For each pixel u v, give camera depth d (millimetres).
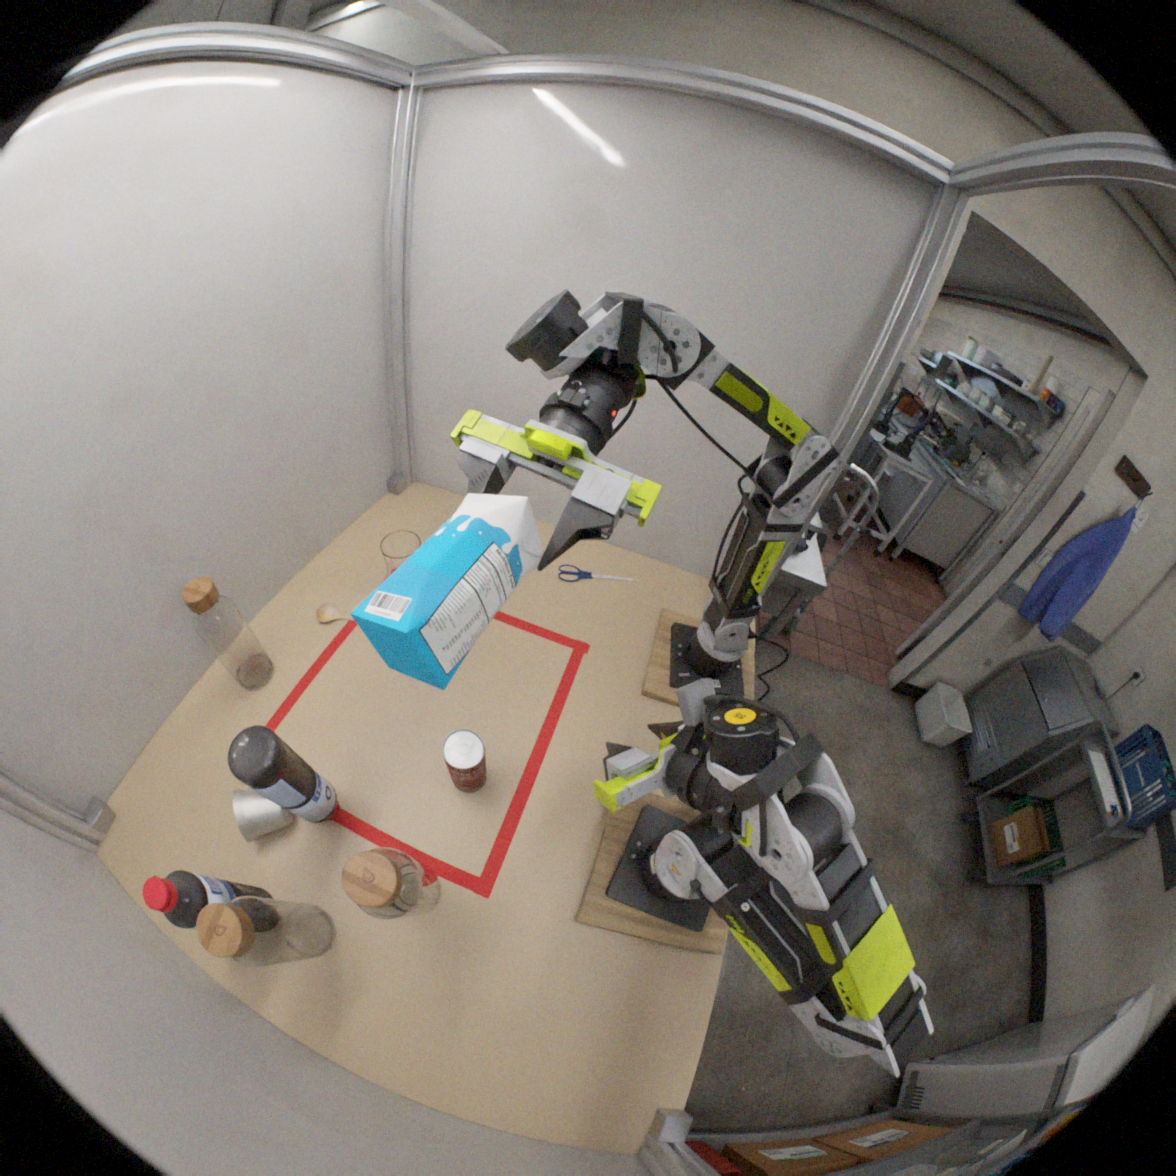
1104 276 440
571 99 379
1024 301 1968
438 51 648
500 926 411
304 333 527
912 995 176
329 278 514
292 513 670
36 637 227
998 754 1401
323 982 304
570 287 611
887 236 394
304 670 599
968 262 2087
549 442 307
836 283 475
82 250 139
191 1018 151
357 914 379
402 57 659
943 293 3136
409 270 641
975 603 1506
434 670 226
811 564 1100
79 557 281
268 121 239
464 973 359
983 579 1484
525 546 287
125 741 379
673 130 388
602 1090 270
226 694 528
